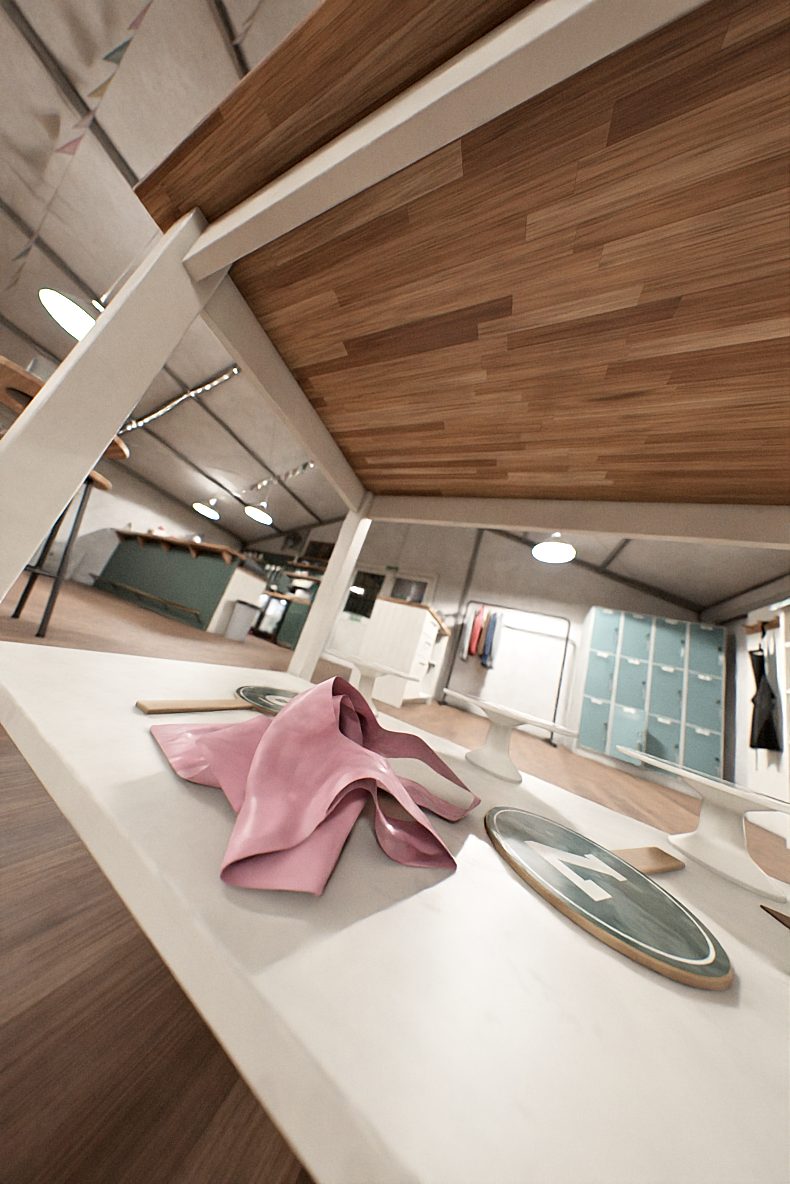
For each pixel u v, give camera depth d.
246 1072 0.088
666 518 0.599
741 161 0.247
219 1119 0.188
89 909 0.280
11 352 3.208
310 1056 0.085
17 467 0.296
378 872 0.165
